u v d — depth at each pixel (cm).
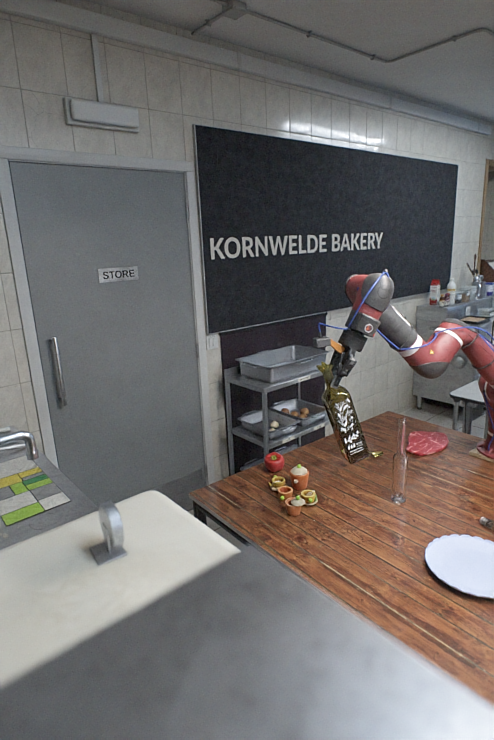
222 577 27.4
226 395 281.2
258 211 288.0
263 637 23.1
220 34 245.5
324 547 144.6
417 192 397.3
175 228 255.4
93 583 64.6
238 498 174.8
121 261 238.6
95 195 224.0
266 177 287.3
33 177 205.0
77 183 217.6
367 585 127.9
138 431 263.2
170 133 243.2
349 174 336.6
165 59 234.1
